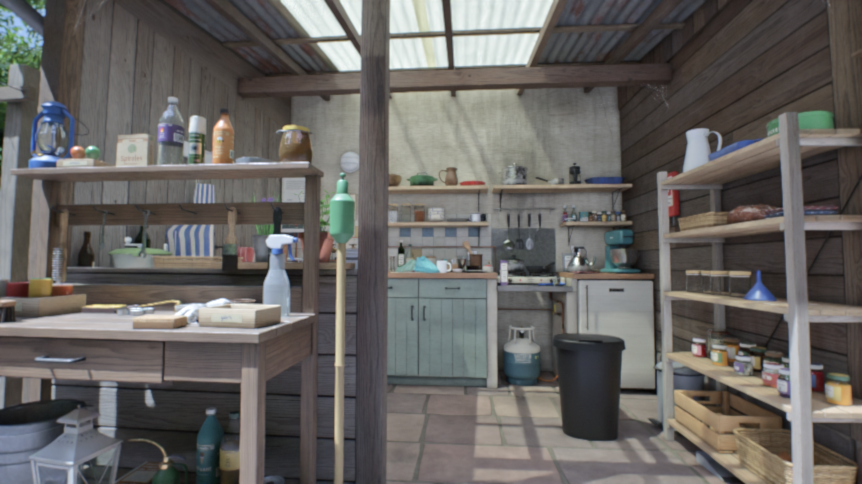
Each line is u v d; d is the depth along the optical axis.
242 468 1.037
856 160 1.525
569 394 2.369
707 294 2.125
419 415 2.707
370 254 1.594
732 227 1.747
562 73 2.972
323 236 1.551
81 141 1.863
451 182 3.833
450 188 3.738
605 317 3.203
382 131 1.618
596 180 3.657
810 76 1.732
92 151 1.476
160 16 2.355
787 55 1.857
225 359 1.064
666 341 2.338
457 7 2.524
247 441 1.040
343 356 1.193
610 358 2.302
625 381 3.163
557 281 3.268
